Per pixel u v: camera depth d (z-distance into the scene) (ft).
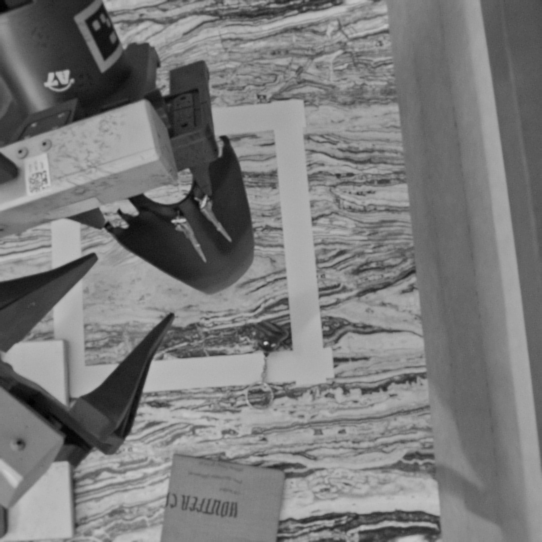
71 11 0.906
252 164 2.448
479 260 2.777
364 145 2.461
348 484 2.303
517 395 2.514
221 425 2.325
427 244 3.620
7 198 0.785
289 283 2.391
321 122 2.471
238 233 1.493
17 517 2.238
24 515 2.240
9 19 0.882
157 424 2.324
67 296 2.378
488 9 2.151
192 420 2.326
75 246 2.402
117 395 1.064
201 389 2.341
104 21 0.960
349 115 2.476
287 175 2.443
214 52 2.504
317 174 2.445
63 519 2.239
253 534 2.265
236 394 2.340
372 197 2.436
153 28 2.515
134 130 0.780
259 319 2.374
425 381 2.351
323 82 2.492
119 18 2.519
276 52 2.506
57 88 0.945
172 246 1.413
